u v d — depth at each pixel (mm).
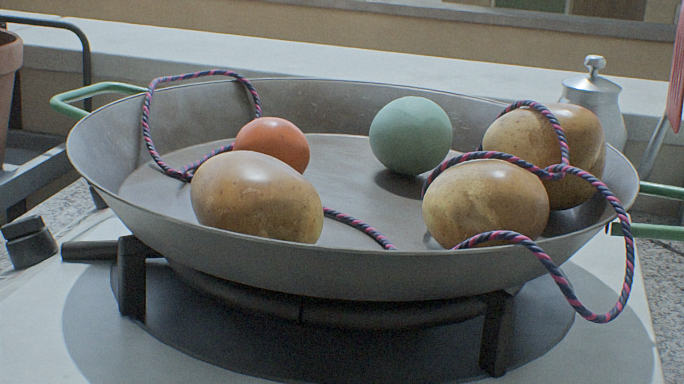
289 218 510
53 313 583
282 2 4878
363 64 1091
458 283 506
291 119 803
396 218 628
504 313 530
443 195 550
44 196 1140
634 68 4625
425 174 721
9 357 530
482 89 1009
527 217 533
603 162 638
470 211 540
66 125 1103
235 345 560
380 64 1097
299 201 514
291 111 805
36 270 646
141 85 1067
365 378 533
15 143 1101
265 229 506
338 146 776
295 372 534
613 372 561
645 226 534
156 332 565
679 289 793
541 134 624
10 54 962
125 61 1054
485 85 1029
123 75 1060
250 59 1074
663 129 893
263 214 503
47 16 1244
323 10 4865
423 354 565
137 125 709
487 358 545
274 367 538
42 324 569
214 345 558
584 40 4634
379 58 1130
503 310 530
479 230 538
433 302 561
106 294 612
